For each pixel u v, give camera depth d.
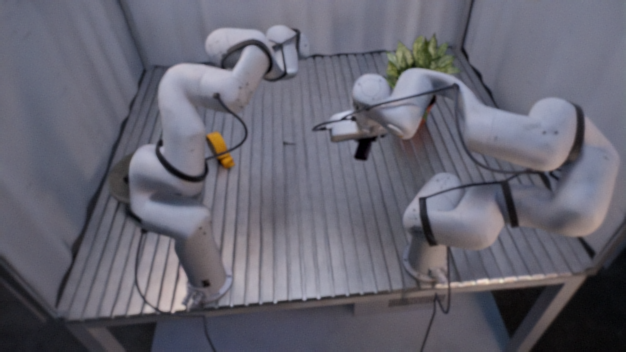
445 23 1.914
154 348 1.698
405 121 0.818
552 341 1.918
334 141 1.038
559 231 0.777
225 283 1.135
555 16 1.272
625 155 1.031
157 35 1.832
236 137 1.571
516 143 0.725
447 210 0.920
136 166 0.900
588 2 1.114
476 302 1.804
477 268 1.161
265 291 1.127
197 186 0.911
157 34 1.829
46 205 1.134
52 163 1.171
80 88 1.352
